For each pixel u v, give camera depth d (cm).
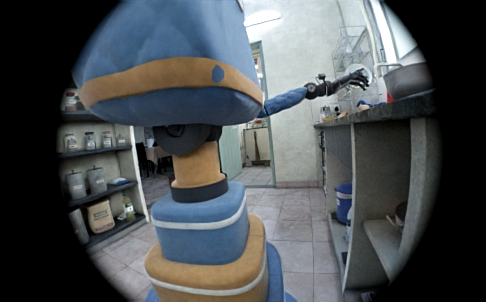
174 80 15.9
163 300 25.7
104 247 105.8
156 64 14.7
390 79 29.2
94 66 15.4
